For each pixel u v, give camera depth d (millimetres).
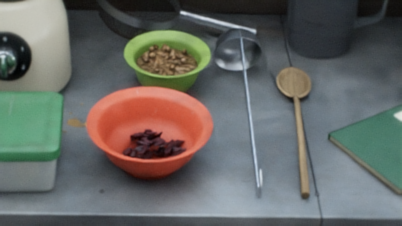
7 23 1393
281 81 1533
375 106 1503
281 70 1550
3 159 1259
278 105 1494
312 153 1400
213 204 1299
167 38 1530
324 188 1337
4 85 1429
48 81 1453
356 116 1479
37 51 1419
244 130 1438
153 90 1403
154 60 1489
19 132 1292
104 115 1363
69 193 1305
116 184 1324
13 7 1392
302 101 1506
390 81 1563
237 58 1575
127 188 1319
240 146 1406
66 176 1334
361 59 1613
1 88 1431
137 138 1365
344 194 1328
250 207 1298
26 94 1359
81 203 1290
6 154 1255
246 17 1710
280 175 1356
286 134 1434
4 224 1277
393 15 1730
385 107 1502
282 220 1289
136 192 1313
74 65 1561
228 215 1283
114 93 1389
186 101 1387
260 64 1587
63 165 1353
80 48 1603
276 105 1494
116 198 1301
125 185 1324
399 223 1298
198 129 1355
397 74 1581
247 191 1324
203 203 1300
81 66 1559
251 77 1555
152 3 1677
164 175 1339
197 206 1295
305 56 1613
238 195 1317
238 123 1452
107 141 1359
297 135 1403
